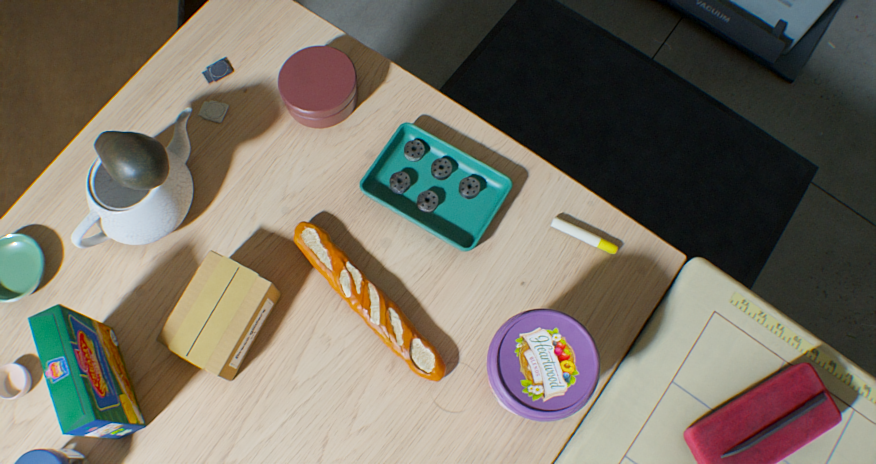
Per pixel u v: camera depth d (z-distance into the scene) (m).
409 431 0.733
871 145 1.795
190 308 0.716
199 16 0.893
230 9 0.896
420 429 0.733
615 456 0.705
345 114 0.833
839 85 1.852
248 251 0.793
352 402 0.742
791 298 1.662
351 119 0.845
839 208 1.737
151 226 0.743
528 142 1.777
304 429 0.732
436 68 1.853
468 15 1.907
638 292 0.780
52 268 0.785
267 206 0.810
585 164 1.759
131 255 0.791
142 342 0.760
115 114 0.848
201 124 0.843
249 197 0.813
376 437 0.730
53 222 0.803
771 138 1.793
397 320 0.744
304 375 0.750
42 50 1.361
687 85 1.839
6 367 0.737
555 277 0.785
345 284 0.755
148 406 0.738
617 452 0.706
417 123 0.843
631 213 1.719
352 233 0.800
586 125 1.793
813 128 1.808
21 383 0.740
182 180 0.762
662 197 1.732
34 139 1.298
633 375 0.731
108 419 0.636
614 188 1.739
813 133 1.804
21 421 0.730
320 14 1.907
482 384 0.748
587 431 0.716
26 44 1.366
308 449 0.726
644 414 0.718
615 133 1.787
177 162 0.767
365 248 0.794
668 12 1.918
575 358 0.645
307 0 1.922
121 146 0.673
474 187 0.801
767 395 0.685
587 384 0.638
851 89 1.848
